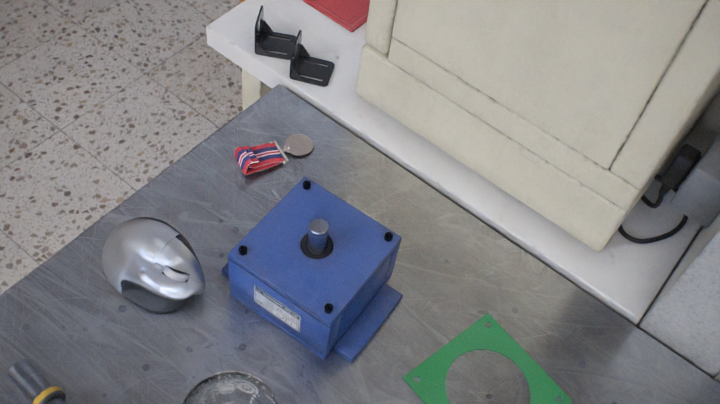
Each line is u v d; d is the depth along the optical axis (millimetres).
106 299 848
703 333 853
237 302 863
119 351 815
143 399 787
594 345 879
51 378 790
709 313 830
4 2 2390
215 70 2315
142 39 2359
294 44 1042
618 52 756
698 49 700
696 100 733
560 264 940
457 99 938
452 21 868
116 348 816
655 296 929
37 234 1920
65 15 2385
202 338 833
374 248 823
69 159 2065
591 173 872
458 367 845
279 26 1136
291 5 1166
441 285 904
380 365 837
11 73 2222
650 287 934
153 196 935
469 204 980
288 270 796
